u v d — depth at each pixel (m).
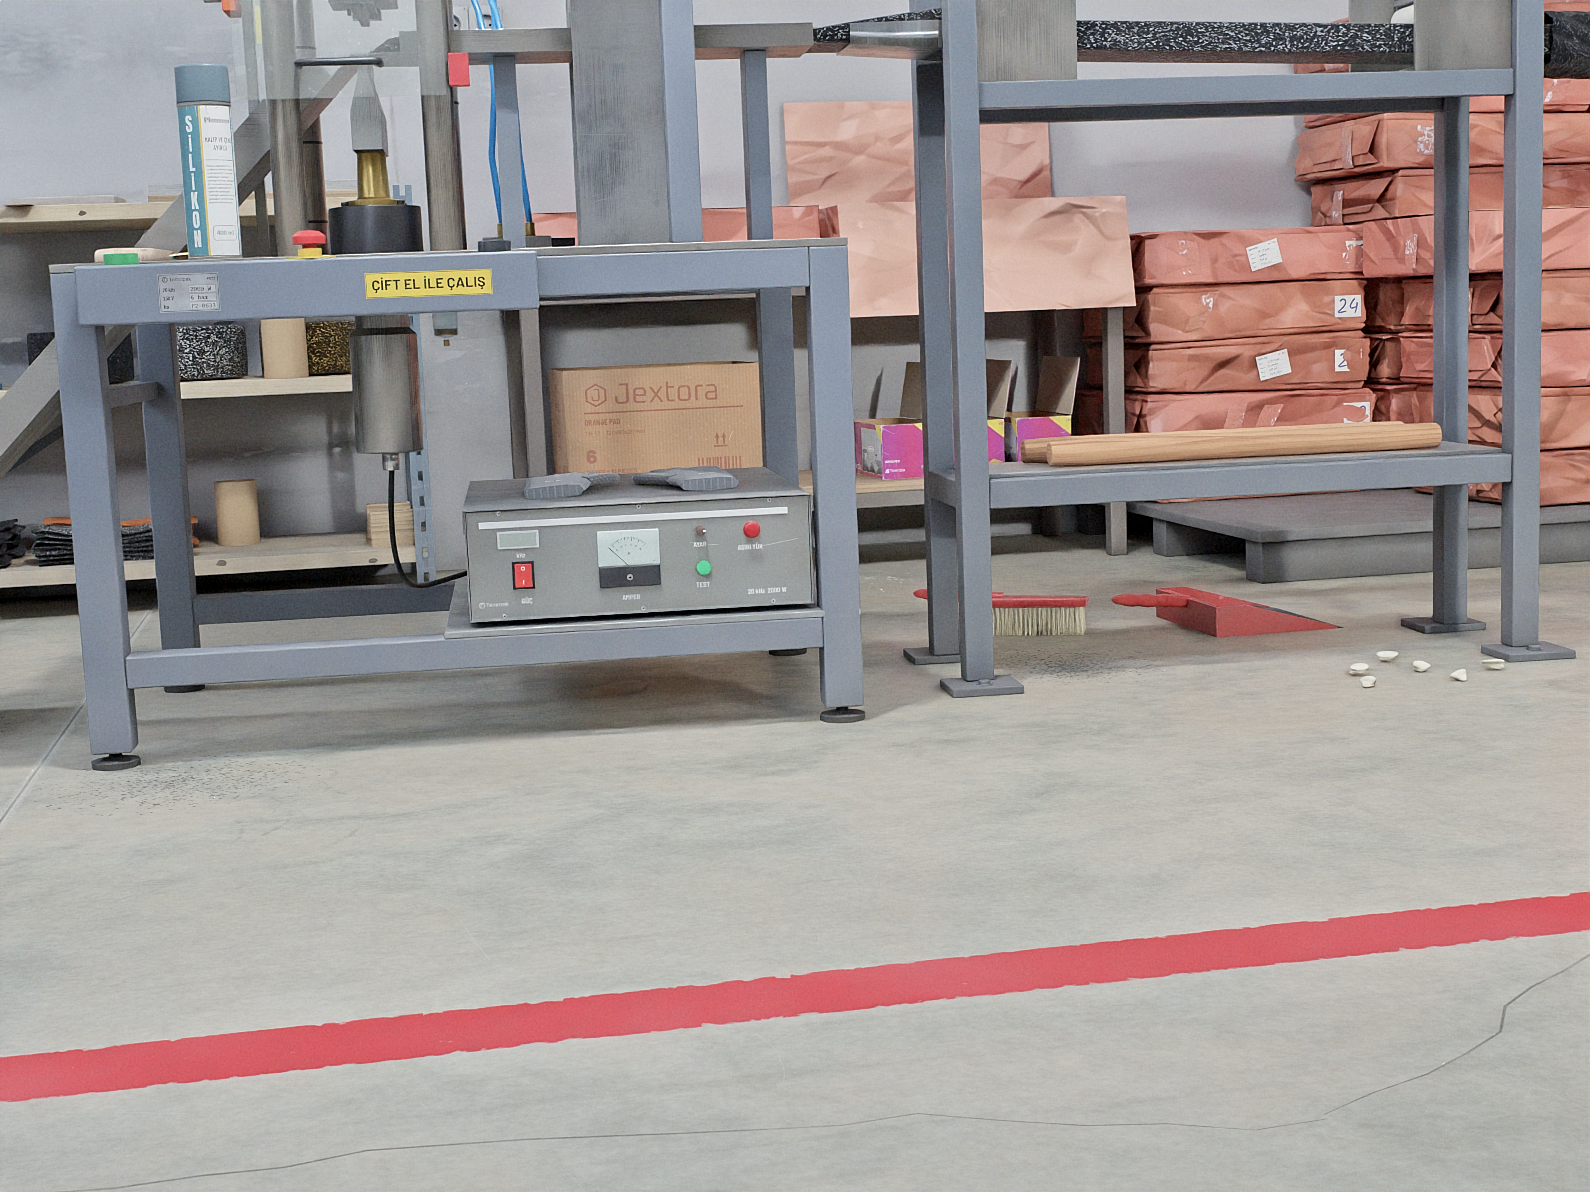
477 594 2.621
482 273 2.494
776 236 4.089
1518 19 2.860
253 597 3.106
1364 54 2.927
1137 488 2.877
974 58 2.766
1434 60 2.867
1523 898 1.799
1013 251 4.145
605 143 2.757
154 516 3.072
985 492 2.844
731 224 4.068
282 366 3.994
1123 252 4.191
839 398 2.632
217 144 2.537
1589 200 4.458
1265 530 3.791
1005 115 3.016
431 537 4.077
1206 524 4.021
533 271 2.502
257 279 2.460
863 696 2.687
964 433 2.829
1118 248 4.190
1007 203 4.152
